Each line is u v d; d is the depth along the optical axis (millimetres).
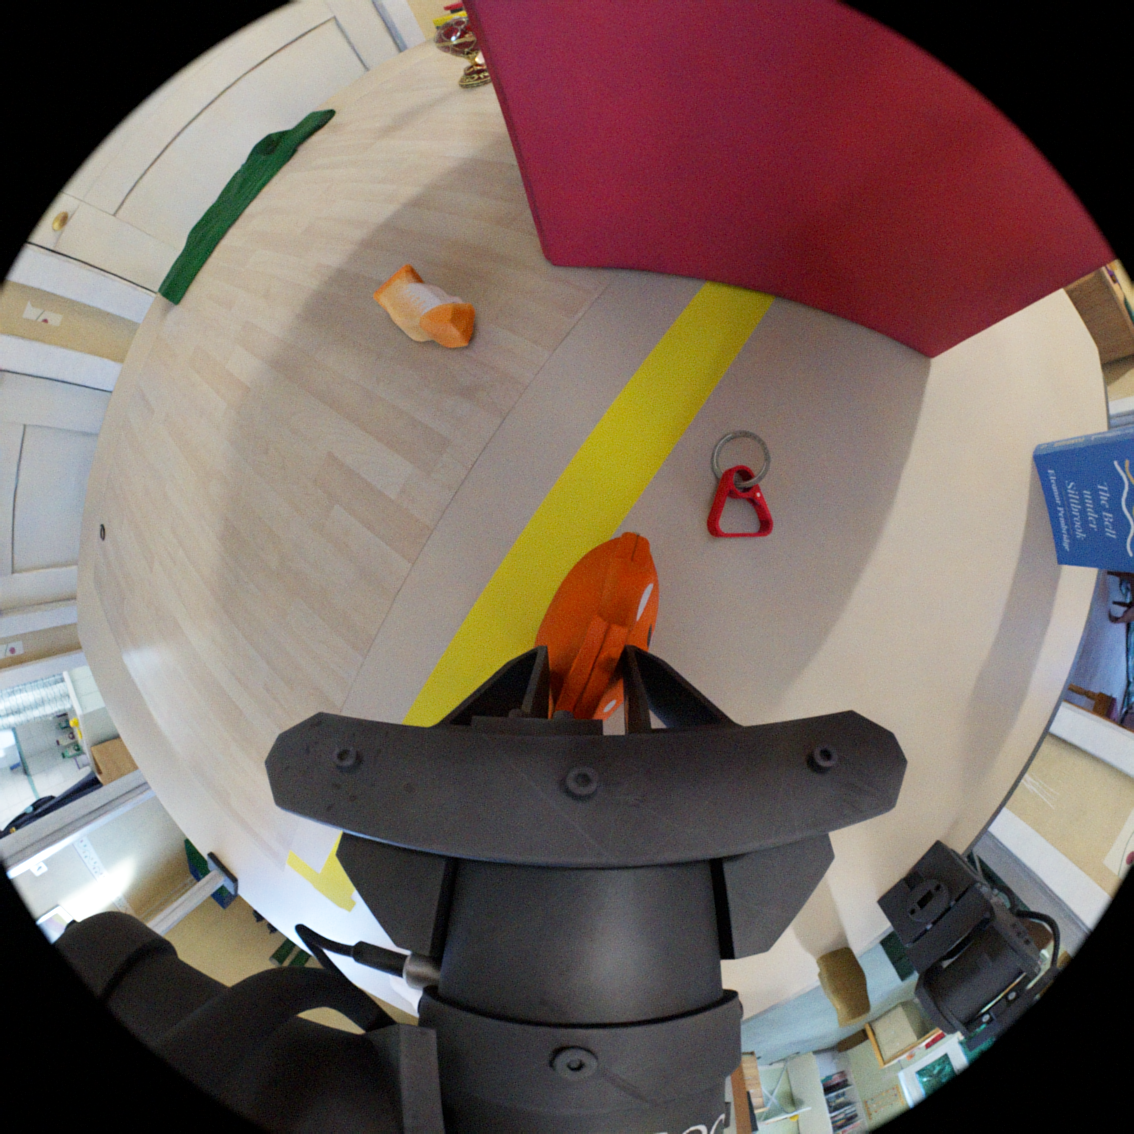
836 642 179
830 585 177
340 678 213
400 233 185
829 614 179
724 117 56
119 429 245
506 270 181
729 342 173
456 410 191
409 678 208
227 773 245
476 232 180
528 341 184
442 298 163
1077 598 136
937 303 102
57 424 196
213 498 218
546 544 192
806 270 130
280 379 203
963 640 166
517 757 53
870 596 175
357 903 241
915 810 177
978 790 167
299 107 187
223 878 268
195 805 270
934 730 173
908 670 174
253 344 205
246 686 227
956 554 164
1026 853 168
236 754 239
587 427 186
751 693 187
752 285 159
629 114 64
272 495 210
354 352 195
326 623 211
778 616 182
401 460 197
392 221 185
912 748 176
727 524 182
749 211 103
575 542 191
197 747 250
